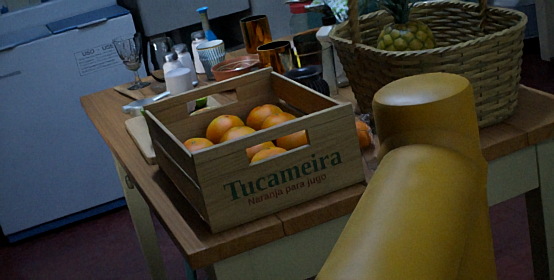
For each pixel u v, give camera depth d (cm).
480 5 151.2
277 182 123.3
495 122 139.1
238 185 121.2
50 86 322.4
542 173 143.4
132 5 338.3
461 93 60.3
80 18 336.2
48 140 327.5
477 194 60.7
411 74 133.2
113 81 331.4
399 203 50.8
